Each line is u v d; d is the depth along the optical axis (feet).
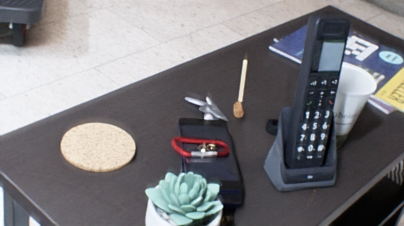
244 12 7.733
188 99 3.014
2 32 6.303
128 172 2.555
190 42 6.805
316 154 2.634
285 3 8.202
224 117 2.941
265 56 3.634
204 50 6.702
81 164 2.518
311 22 2.409
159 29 6.947
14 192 2.399
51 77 5.750
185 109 3.020
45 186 2.403
